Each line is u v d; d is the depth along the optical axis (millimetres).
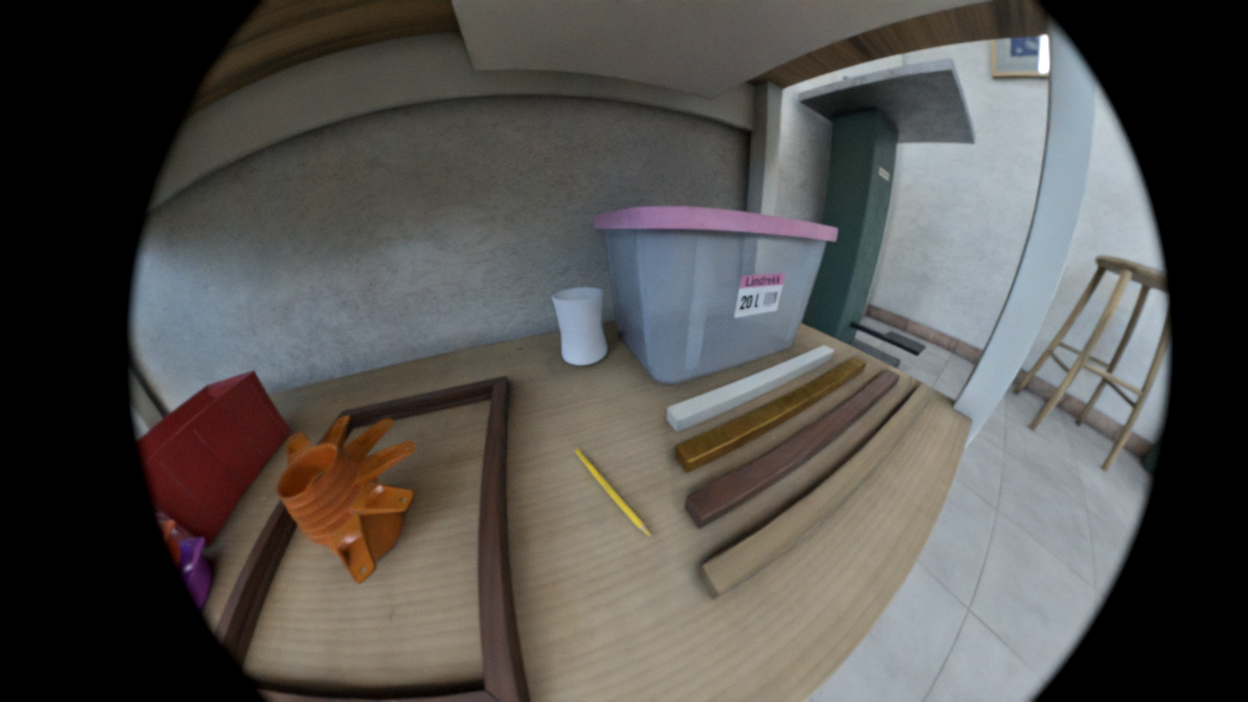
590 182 486
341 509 107
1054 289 127
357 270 344
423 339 465
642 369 423
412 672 67
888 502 182
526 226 473
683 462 242
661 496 220
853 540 159
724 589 130
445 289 449
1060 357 412
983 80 370
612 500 216
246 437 131
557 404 340
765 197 592
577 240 531
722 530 187
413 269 402
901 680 114
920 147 783
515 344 509
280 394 287
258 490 120
